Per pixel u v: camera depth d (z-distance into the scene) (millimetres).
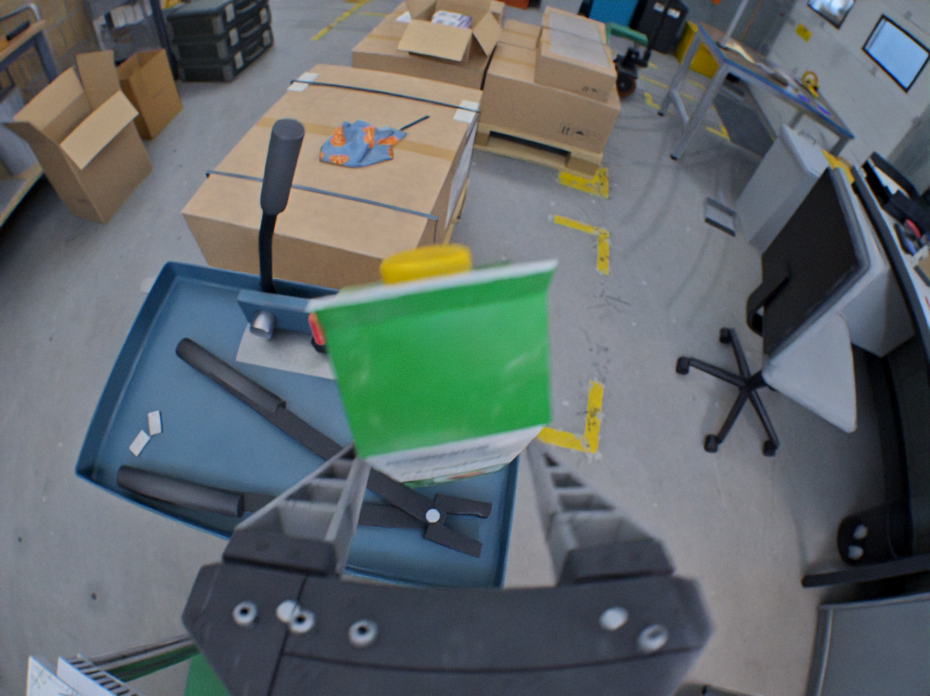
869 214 1162
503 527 431
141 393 448
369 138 994
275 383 482
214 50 1829
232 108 1905
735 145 2418
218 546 1013
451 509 420
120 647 797
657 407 1390
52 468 993
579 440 1302
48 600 789
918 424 1216
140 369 462
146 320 478
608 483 1247
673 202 1938
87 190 1289
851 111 1767
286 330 510
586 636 87
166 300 511
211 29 1703
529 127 1750
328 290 510
